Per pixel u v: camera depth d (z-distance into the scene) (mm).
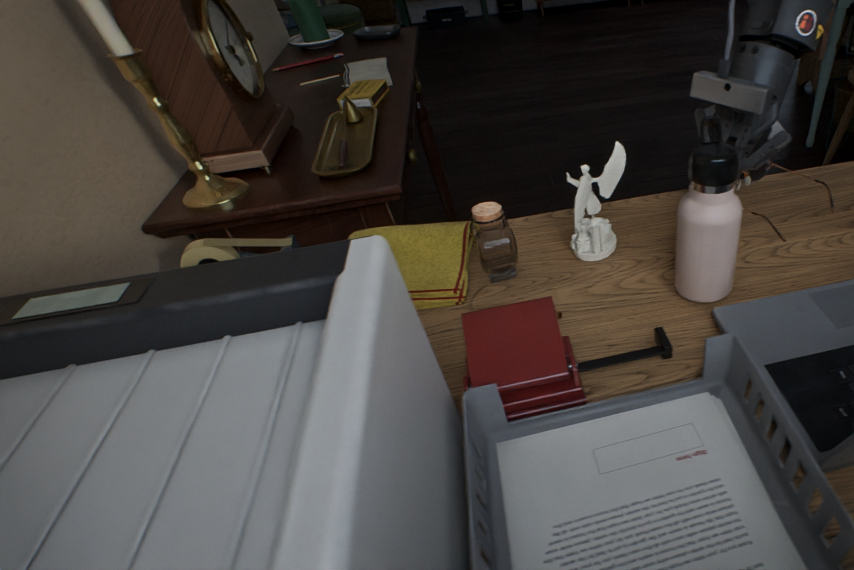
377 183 777
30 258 558
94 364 317
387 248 351
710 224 535
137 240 717
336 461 219
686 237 560
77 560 226
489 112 3213
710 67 3611
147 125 790
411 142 1195
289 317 328
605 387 528
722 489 431
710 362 497
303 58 1313
